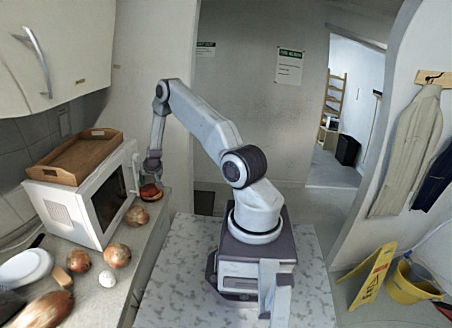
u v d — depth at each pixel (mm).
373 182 1208
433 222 1416
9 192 557
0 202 537
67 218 558
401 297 1179
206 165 2750
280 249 431
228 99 2368
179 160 1168
